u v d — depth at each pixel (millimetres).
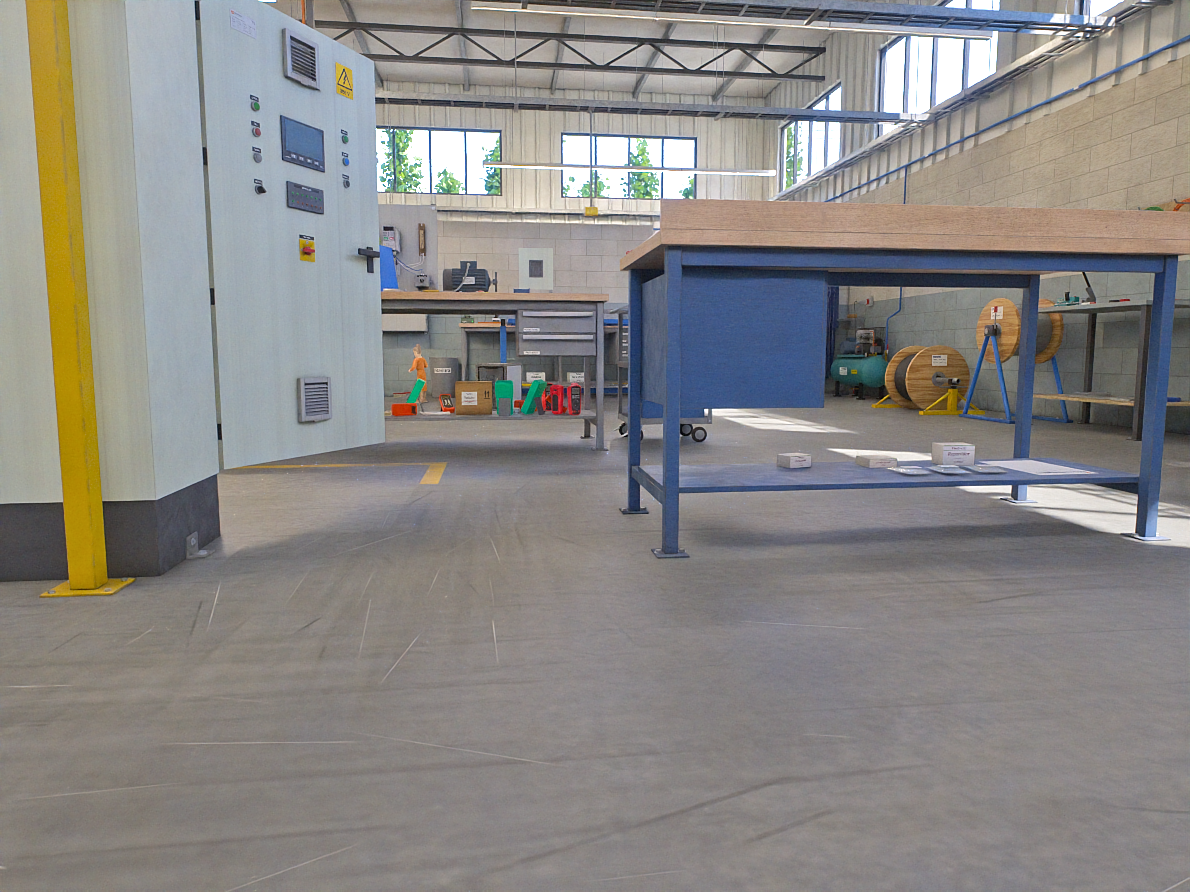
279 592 1848
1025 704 1263
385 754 1106
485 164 11365
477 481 3421
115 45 1834
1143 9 5523
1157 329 2318
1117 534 2433
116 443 1928
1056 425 5998
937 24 5566
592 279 9955
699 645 1516
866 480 2323
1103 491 3179
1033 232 2187
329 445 2849
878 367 9010
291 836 919
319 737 1155
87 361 1825
